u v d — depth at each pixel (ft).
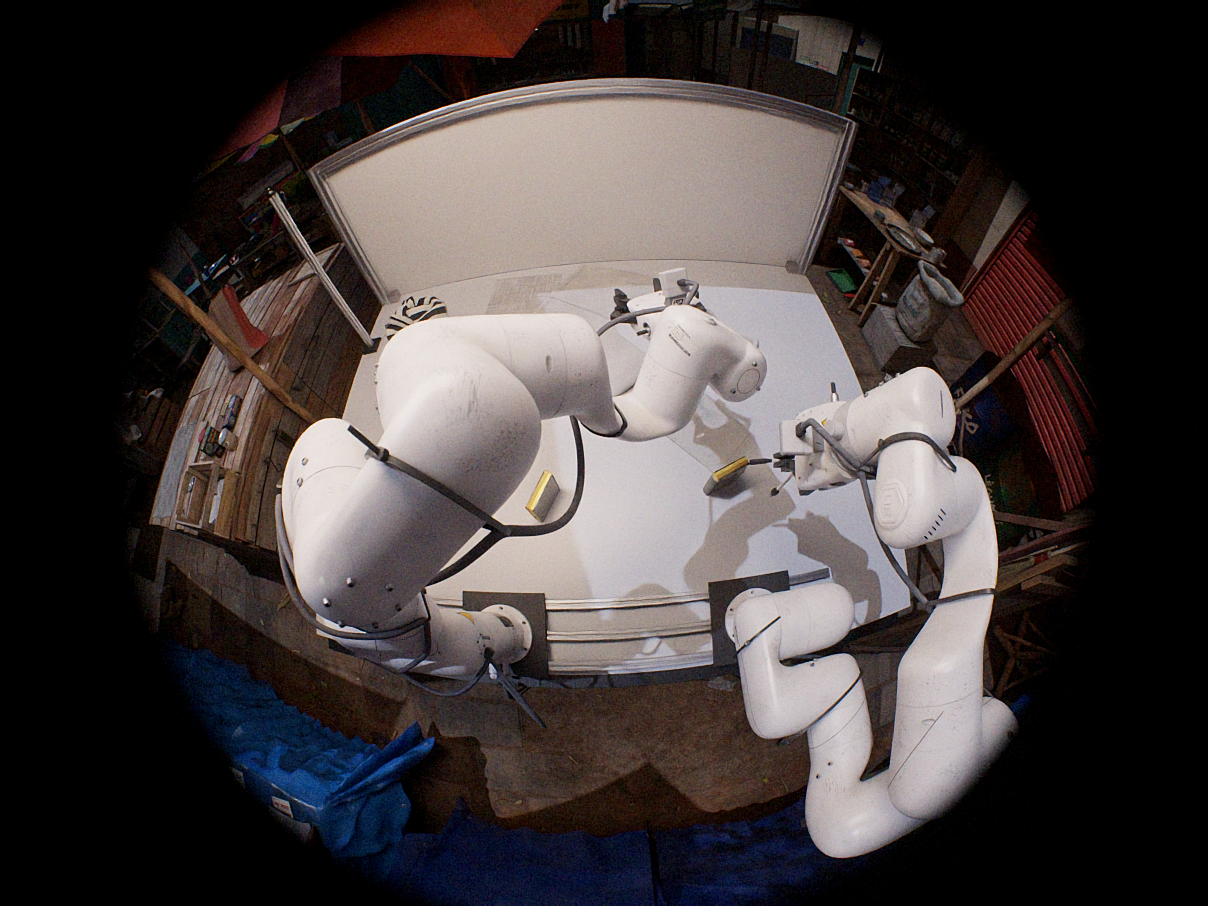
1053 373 2.897
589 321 3.289
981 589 0.532
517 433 0.588
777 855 1.845
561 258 3.601
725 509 2.546
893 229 4.783
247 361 3.006
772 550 2.402
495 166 2.451
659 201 2.957
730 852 2.098
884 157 7.354
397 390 0.535
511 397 0.568
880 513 0.762
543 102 1.896
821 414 1.231
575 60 13.011
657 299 1.705
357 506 0.472
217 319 2.876
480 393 0.533
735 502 2.563
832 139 1.948
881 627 2.060
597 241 3.418
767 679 1.064
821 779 0.739
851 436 0.982
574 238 3.363
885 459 0.788
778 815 2.636
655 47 12.477
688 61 13.414
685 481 2.646
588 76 11.291
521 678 2.125
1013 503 3.303
